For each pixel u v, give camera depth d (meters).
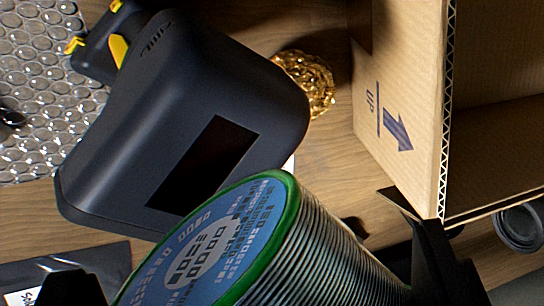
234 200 0.132
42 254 0.410
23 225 0.392
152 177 0.246
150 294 0.117
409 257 0.634
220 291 0.104
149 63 0.247
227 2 0.400
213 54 0.249
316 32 0.453
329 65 0.476
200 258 0.118
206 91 0.245
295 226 0.114
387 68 0.418
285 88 0.283
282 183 0.126
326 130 0.508
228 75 0.253
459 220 0.443
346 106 0.508
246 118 0.262
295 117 0.283
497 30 0.570
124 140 0.234
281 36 0.437
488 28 0.561
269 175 0.133
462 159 0.514
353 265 0.127
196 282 0.111
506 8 0.562
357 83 0.482
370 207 0.592
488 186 0.483
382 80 0.432
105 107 0.252
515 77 0.623
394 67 0.407
